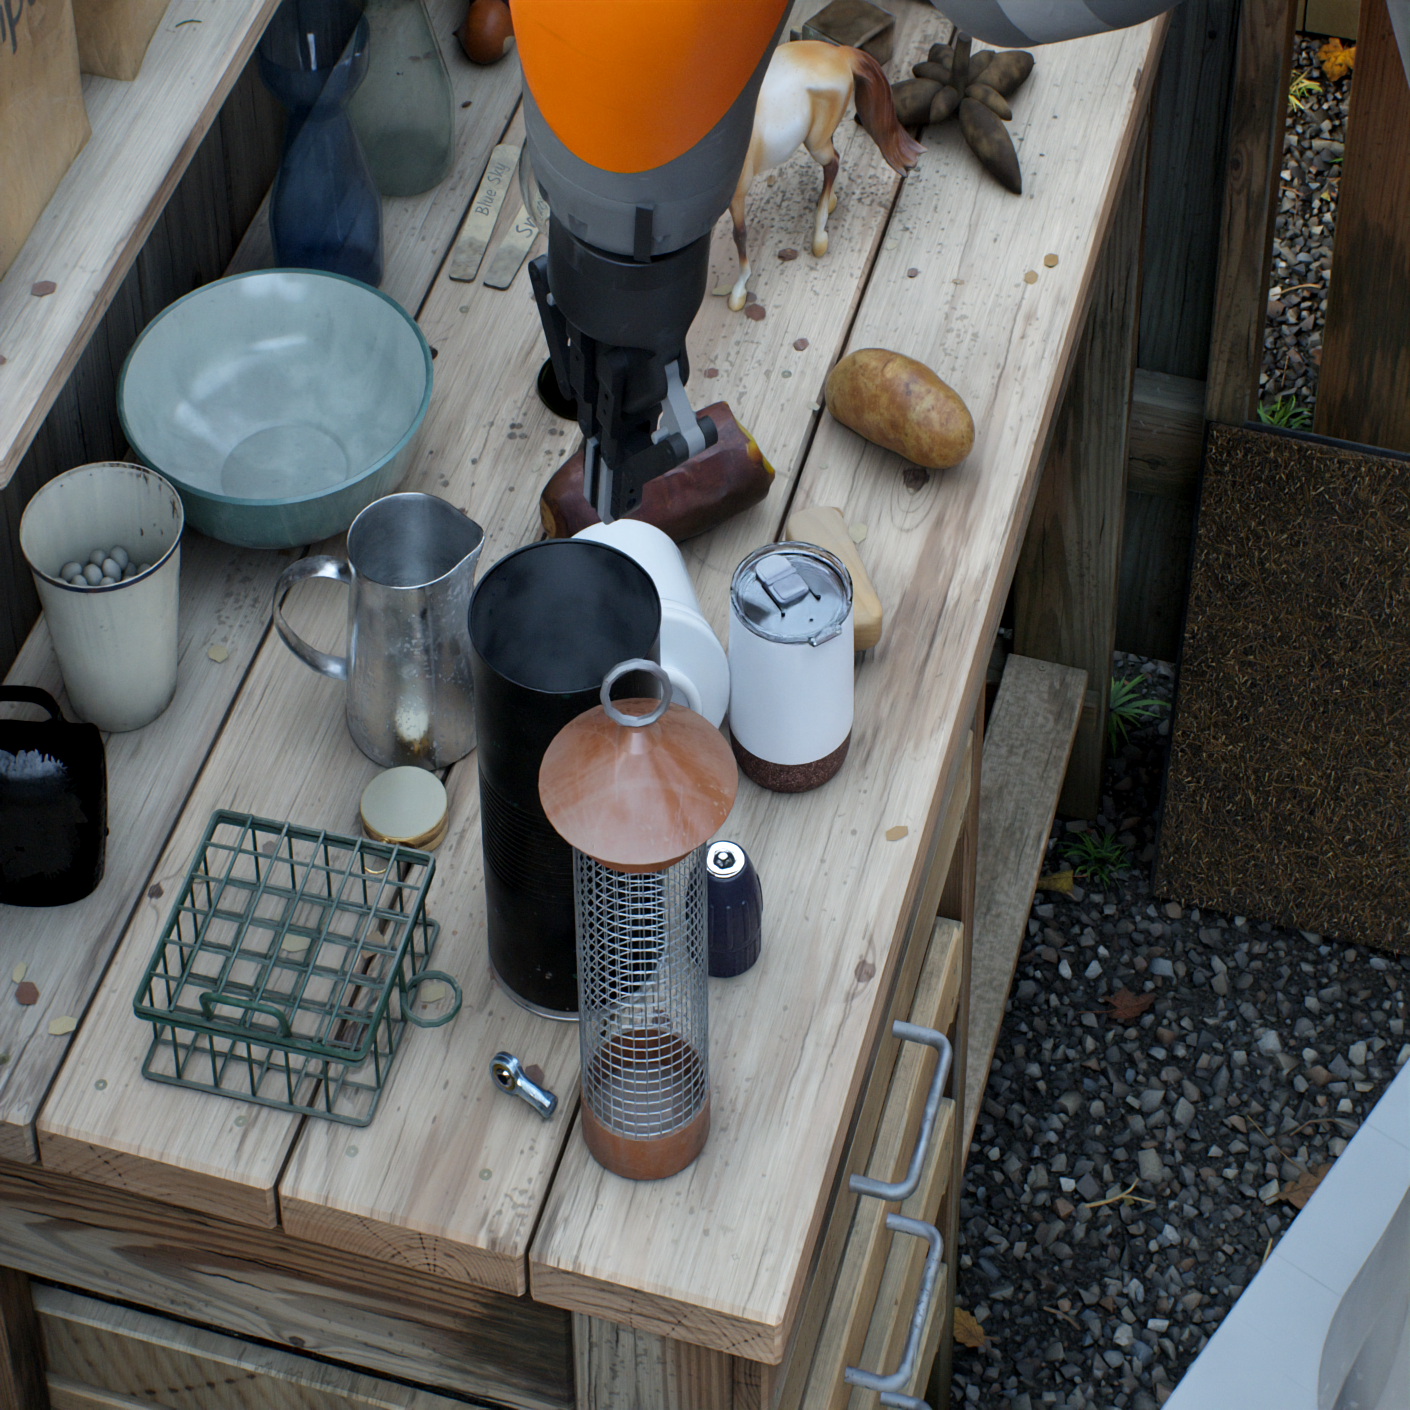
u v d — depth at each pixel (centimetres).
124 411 215.5
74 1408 210.4
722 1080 190.2
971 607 214.0
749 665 199.4
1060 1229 297.0
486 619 186.5
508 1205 184.9
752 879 192.7
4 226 171.1
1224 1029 311.6
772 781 203.3
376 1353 192.5
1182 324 309.4
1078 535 308.3
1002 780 307.4
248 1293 192.9
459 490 221.1
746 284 234.2
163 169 176.9
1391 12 129.1
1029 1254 295.3
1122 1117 305.2
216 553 217.5
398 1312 190.0
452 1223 184.1
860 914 197.9
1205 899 319.2
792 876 199.8
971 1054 287.4
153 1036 192.4
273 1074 190.7
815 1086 189.9
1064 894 321.7
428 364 218.0
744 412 225.8
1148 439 312.2
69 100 176.1
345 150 244.0
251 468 221.4
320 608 214.3
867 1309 229.4
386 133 237.0
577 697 179.9
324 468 221.4
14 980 195.0
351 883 199.7
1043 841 302.8
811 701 199.8
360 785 204.6
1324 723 310.5
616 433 167.8
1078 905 321.2
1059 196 240.2
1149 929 318.7
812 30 247.7
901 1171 235.2
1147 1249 295.7
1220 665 311.4
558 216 158.0
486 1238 183.5
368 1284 189.4
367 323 223.6
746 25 147.6
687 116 150.0
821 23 248.1
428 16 236.3
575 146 152.6
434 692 202.4
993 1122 305.0
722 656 200.9
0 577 218.1
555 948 189.9
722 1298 180.9
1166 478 314.0
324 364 225.2
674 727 173.9
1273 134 288.0
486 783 186.7
